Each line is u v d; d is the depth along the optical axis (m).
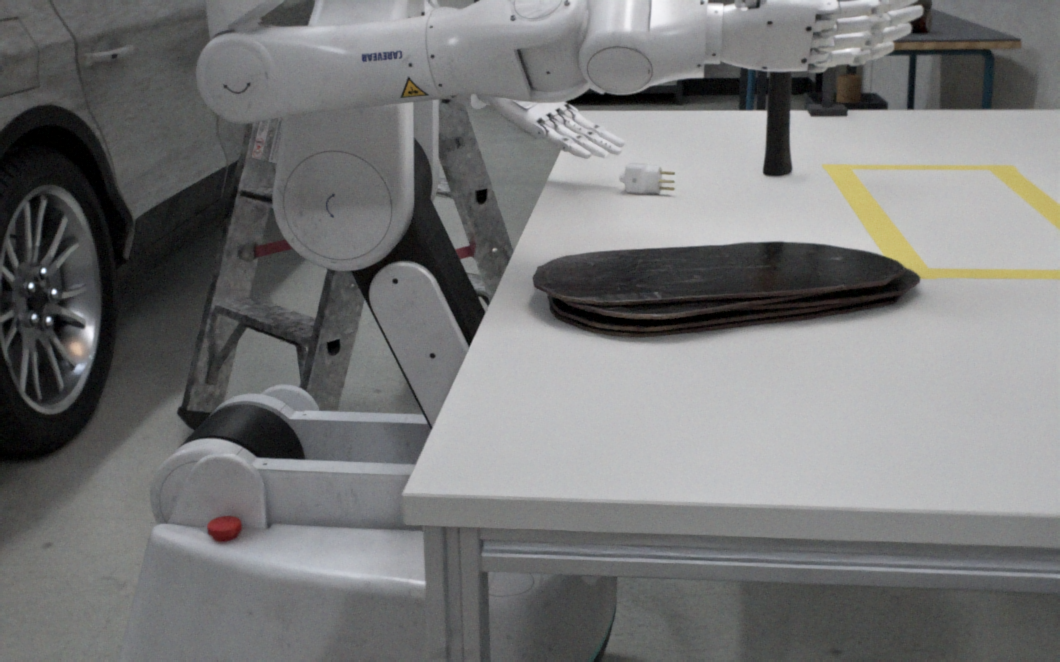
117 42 3.005
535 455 0.820
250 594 1.488
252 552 1.506
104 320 2.970
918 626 2.034
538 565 0.786
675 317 1.031
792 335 1.040
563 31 1.160
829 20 1.149
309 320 2.663
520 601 1.395
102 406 3.026
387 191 1.434
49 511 2.492
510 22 1.170
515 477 0.789
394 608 1.428
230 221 2.777
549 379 0.953
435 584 0.799
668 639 2.012
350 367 3.254
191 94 3.541
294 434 1.716
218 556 1.513
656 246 1.324
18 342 2.676
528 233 1.388
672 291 1.067
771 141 1.647
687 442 0.835
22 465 2.706
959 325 1.056
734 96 7.818
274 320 2.668
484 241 2.765
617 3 1.168
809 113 2.141
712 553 0.778
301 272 4.134
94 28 2.870
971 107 3.917
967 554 0.751
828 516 0.743
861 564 0.766
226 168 3.837
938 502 0.744
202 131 3.668
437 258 1.516
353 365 3.268
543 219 1.450
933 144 1.856
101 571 2.258
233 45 1.229
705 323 1.048
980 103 3.813
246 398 1.737
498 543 0.793
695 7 1.157
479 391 0.932
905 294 1.144
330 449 1.734
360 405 3.000
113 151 3.031
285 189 1.450
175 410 2.992
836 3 1.141
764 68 1.200
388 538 1.534
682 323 1.043
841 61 1.196
